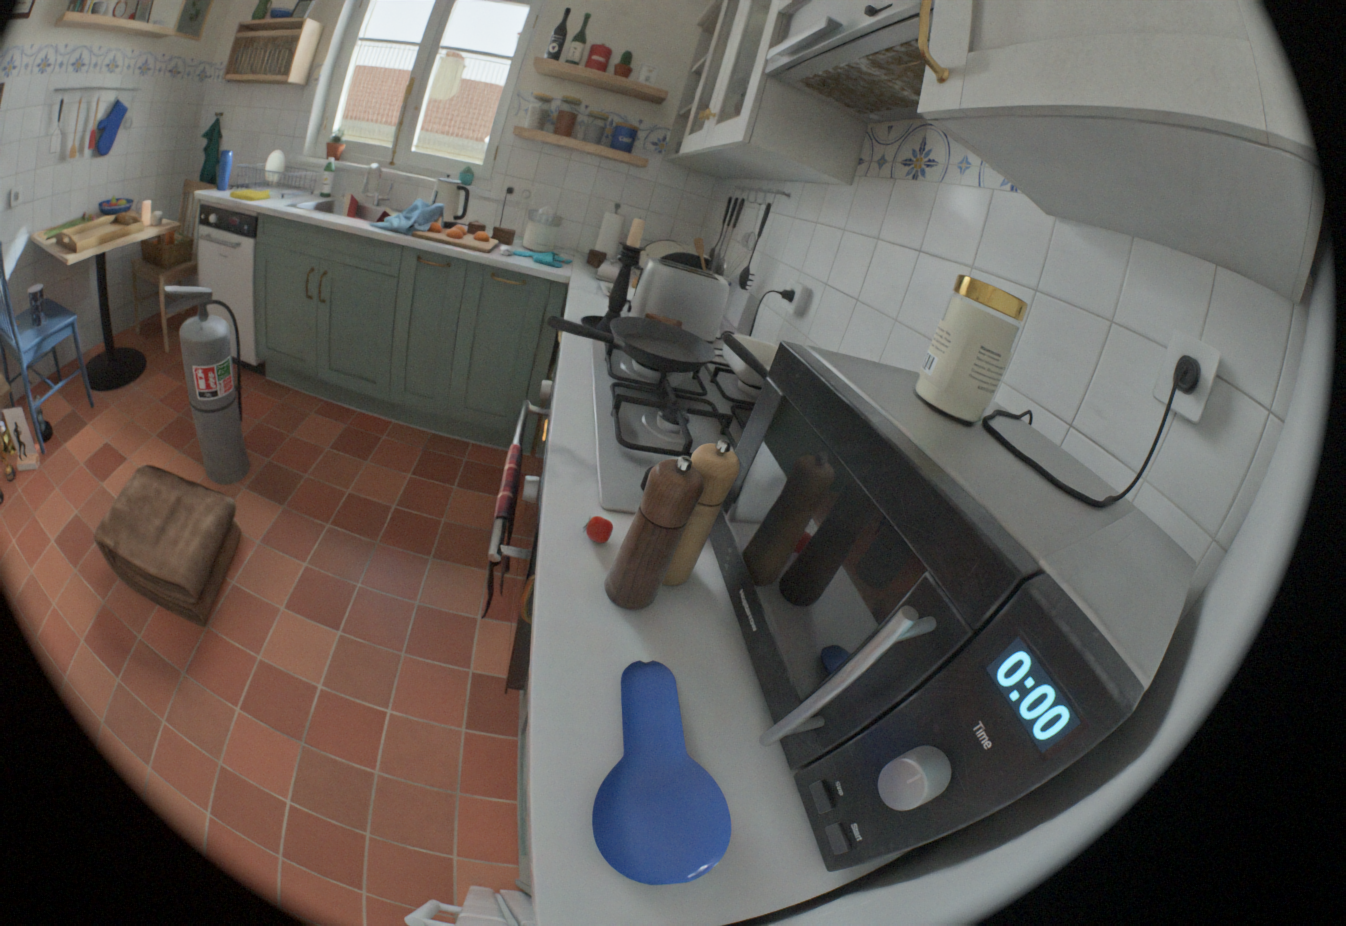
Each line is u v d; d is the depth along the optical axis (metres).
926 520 0.205
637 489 0.555
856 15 0.541
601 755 0.208
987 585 0.145
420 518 1.366
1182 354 0.197
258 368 1.670
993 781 0.062
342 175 1.928
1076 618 0.091
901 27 0.471
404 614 0.967
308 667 0.642
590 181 2.127
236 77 1.455
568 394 0.768
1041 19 0.210
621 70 1.845
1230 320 0.132
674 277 1.215
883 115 0.872
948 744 0.106
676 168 2.157
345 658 0.733
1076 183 0.303
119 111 0.842
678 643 0.337
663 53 1.970
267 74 1.644
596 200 2.160
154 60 0.982
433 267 1.593
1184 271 0.212
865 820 0.107
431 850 0.303
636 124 2.064
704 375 1.028
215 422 0.967
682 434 0.724
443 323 1.665
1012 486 0.217
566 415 0.698
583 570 0.403
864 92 0.782
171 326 1.585
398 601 1.001
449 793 0.488
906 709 0.147
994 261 0.565
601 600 0.370
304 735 0.446
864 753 0.151
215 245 1.381
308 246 1.486
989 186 0.584
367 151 2.017
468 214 2.097
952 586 0.167
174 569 0.494
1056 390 0.407
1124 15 0.116
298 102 1.749
